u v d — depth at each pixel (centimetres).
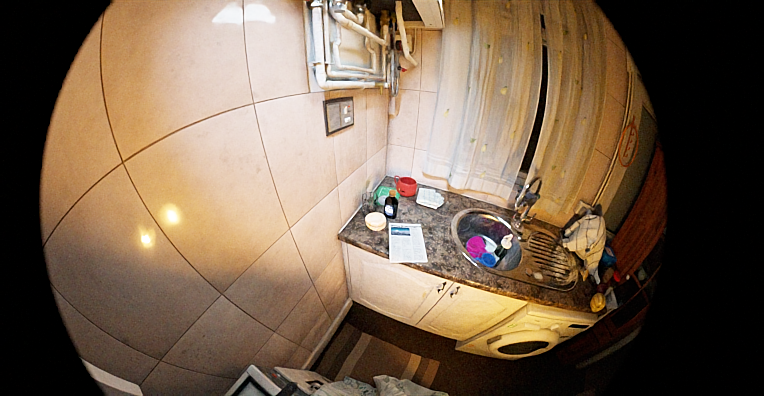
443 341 98.3
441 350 92.9
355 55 49.9
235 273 33.1
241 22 16.8
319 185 54.7
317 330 85.1
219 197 26.9
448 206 87.0
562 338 33.5
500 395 48.3
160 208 17.0
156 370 10.5
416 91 77.5
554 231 62.1
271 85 29.0
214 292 28.2
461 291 59.5
